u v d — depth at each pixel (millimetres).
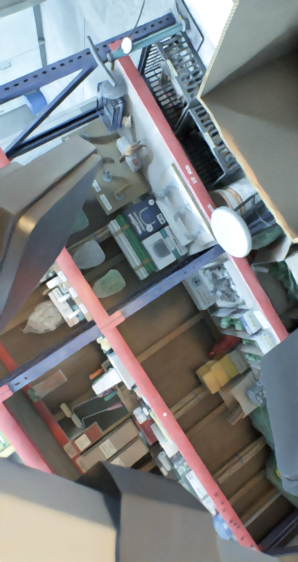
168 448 1677
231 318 2019
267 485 2688
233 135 405
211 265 1920
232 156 1836
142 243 2140
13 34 3178
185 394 2533
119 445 2061
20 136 1895
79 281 1540
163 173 1887
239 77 415
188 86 1802
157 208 2169
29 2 2365
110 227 2106
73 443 1983
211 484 1676
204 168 2032
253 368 2163
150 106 1655
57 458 1823
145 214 2147
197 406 2555
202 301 2220
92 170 65
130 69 1634
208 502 1687
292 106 426
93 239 2197
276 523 2619
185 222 1950
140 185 2159
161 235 2172
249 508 2629
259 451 2679
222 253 1736
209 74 366
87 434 2013
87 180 65
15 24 3091
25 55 3501
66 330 2323
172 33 1614
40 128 2264
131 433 2088
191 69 1747
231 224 1500
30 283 64
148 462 2421
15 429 1450
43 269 71
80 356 2342
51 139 2088
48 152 55
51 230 56
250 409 2180
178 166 1692
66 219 66
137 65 1917
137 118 1786
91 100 2359
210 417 2548
